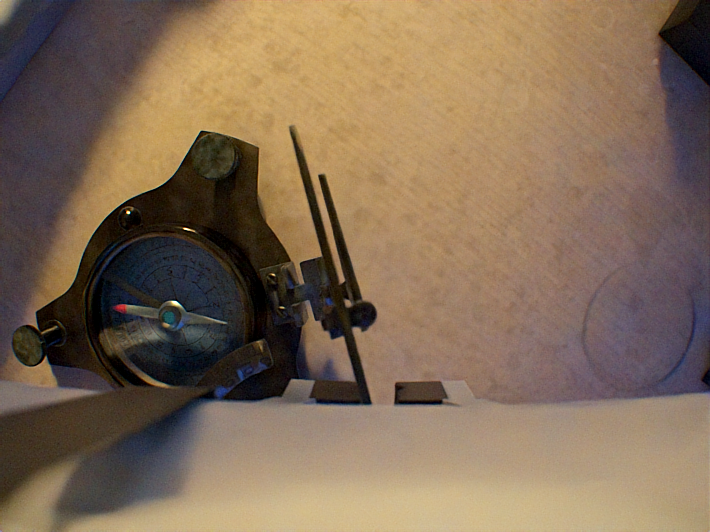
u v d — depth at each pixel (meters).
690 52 0.162
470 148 0.176
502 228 0.178
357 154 0.176
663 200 0.178
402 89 0.173
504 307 0.181
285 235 0.178
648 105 0.174
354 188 0.177
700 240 0.179
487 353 0.183
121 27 0.170
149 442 0.059
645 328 0.182
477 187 0.177
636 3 0.170
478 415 0.070
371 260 0.179
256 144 0.175
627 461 0.053
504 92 0.174
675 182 0.177
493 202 0.177
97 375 0.183
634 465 0.052
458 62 0.173
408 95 0.174
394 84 0.173
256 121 0.174
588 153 0.176
